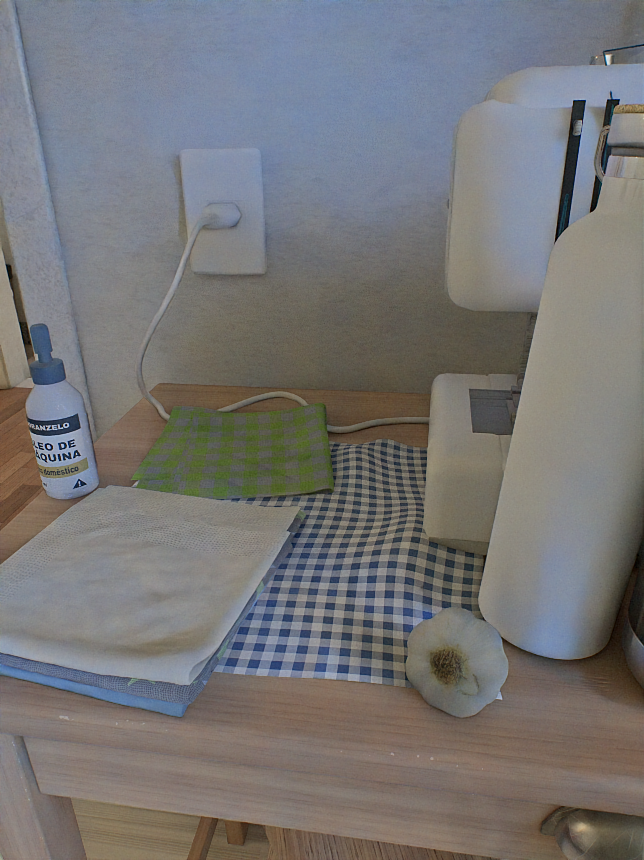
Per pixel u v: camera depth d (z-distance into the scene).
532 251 0.357
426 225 0.637
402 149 0.611
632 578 0.403
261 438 0.583
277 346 0.716
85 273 0.713
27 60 0.628
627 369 0.270
